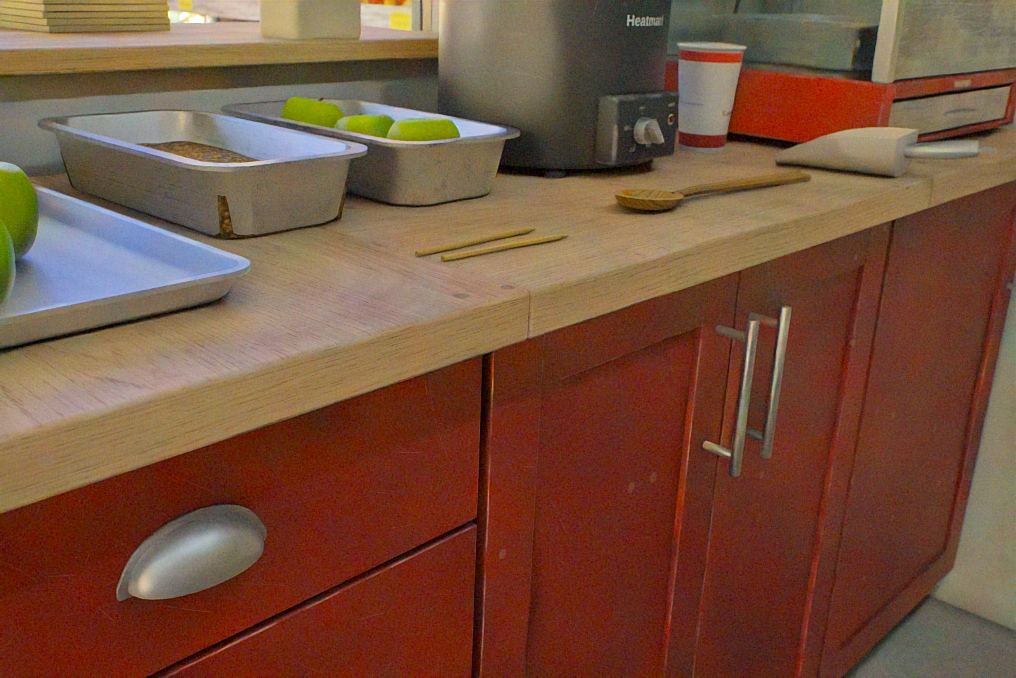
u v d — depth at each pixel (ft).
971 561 6.503
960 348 5.509
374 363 2.183
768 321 3.575
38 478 1.696
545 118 3.775
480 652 2.973
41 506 1.857
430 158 3.229
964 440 5.989
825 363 4.275
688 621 3.892
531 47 3.702
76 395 1.800
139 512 2.010
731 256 3.166
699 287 3.334
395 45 4.418
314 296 2.384
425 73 4.712
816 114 4.581
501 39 3.729
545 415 2.944
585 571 3.316
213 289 2.264
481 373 2.653
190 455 2.063
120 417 1.778
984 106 5.286
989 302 5.673
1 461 1.643
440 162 3.267
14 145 3.472
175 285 2.158
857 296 4.302
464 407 2.637
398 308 2.325
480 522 2.849
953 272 5.128
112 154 3.049
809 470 4.438
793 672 4.915
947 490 5.994
